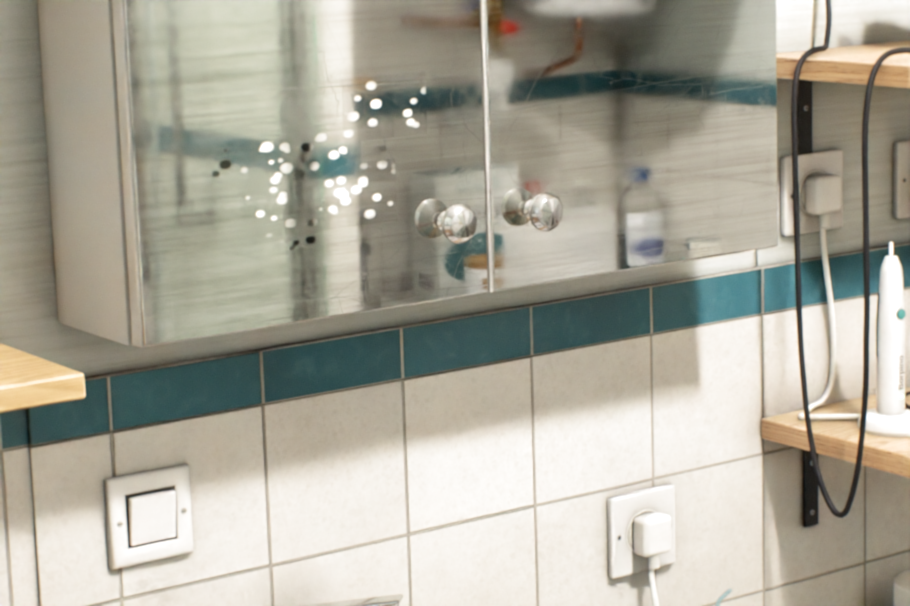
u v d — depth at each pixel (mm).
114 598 1959
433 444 2133
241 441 2011
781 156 2349
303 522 2061
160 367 1954
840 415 2344
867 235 2179
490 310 2160
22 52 1851
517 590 2215
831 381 2411
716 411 2334
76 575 1935
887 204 2448
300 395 2039
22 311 1882
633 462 2279
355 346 2066
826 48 2275
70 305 1875
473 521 2172
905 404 2392
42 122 1870
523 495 2203
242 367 2001
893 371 2278
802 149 2357
